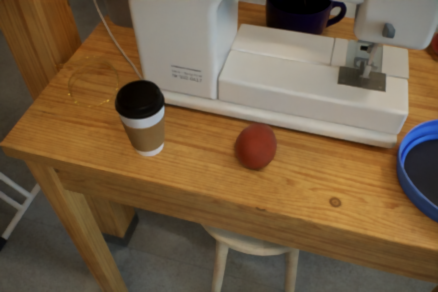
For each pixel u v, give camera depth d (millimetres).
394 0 455
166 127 642
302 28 716
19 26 704
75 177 665
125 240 1284
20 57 764
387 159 600
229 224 640
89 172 603
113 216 1170
